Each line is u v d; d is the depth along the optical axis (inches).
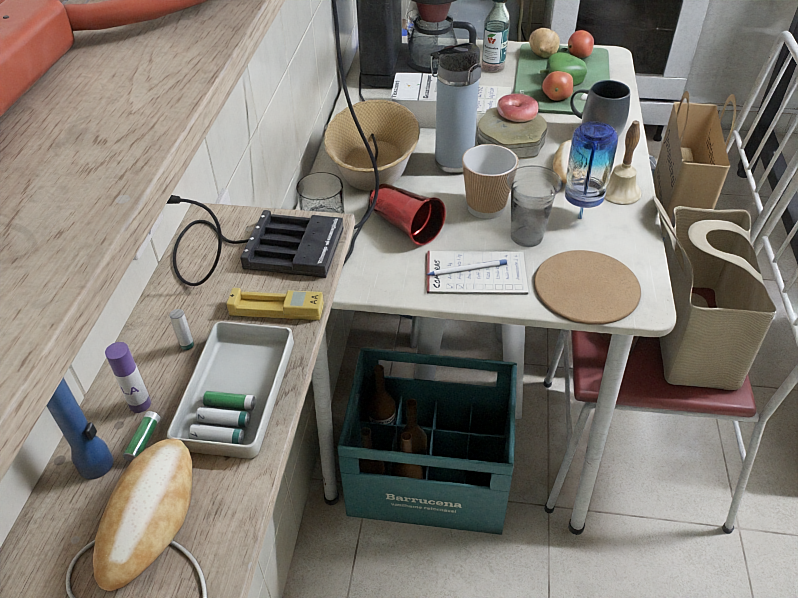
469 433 71.25
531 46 71.60
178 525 24.39
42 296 11.71
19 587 23.69
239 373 29.67
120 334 31.40
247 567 24.04
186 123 15.29
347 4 70.79
